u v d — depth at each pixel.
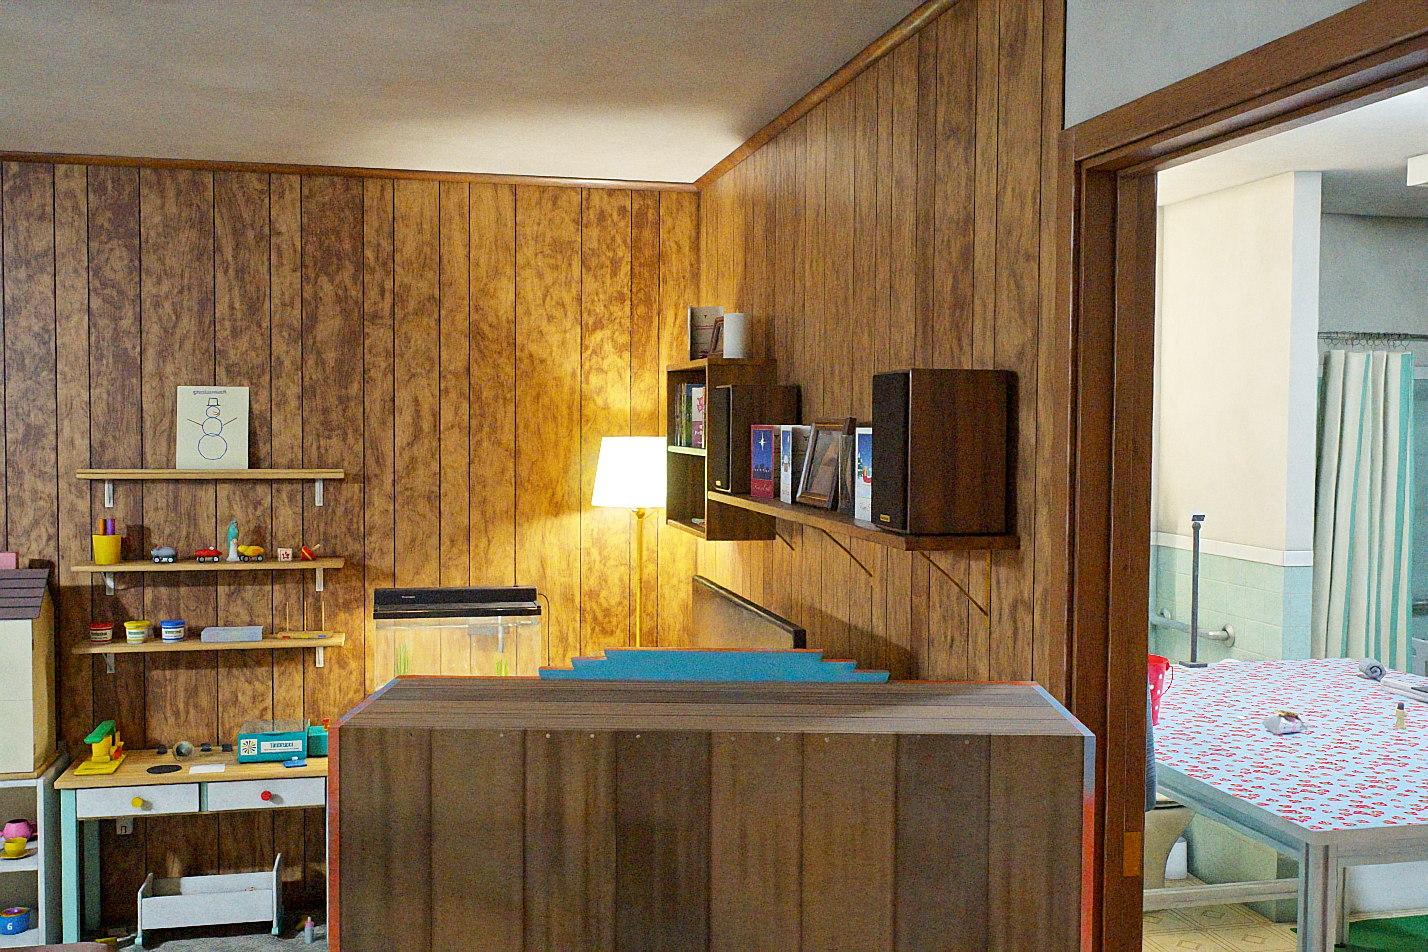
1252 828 2.733
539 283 4.737
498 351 4.716
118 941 4.355
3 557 4.282
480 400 4.709
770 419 3.604
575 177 4.722
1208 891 4.246
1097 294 2.164
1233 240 4.829
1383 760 3.059
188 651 4.531
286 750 4.361
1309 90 1.627
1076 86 2.177
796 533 3.679
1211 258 4.959
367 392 4.624
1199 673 4.097
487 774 1.656
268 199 4.528
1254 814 2.698
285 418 4.569
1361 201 5.112
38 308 4.387
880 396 2.444
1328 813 2.641
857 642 3.196
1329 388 4.750
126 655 4.489
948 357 2.667
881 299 3.033
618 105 3.628
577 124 3.868
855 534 2.562
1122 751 2.195
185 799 4.203
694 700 1.831
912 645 2.856
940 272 2.705
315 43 3.044
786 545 3.774
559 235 4.746
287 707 4.609
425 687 1.905
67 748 4.461
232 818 4.585
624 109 3.675
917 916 1.656
